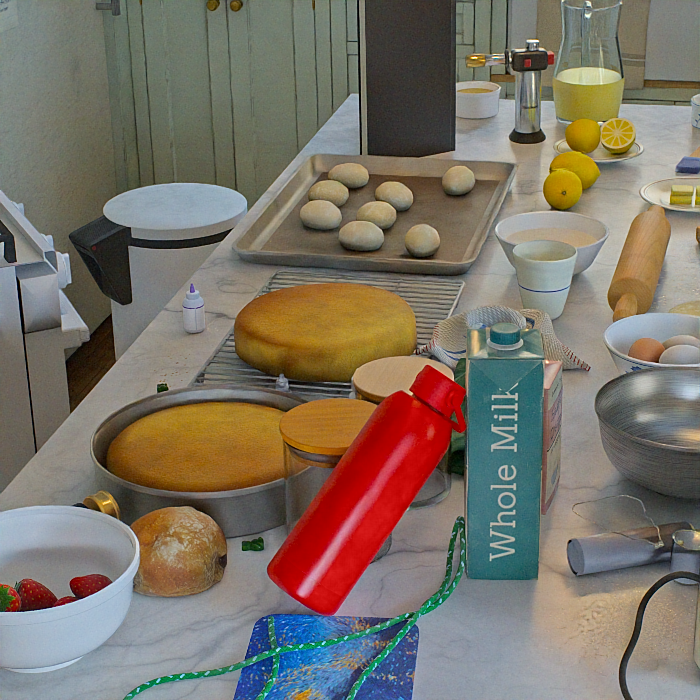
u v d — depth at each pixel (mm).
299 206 2508
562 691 1367
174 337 2062
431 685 1378
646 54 4088
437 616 1473
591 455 1749
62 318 2413
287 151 4433
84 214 4211
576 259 2171
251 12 4305
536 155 2726
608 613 1472
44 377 2388
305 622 1461
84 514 1488
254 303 1998
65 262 2456
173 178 4531
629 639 1433
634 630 1404
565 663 1403
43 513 1494
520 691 1368
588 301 2141
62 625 1352
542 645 1428
